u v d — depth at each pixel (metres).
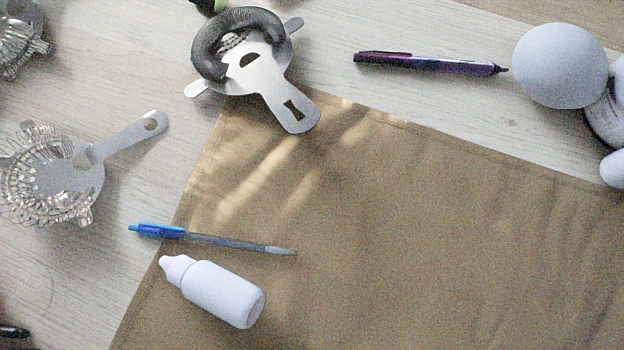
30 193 0.328
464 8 0.388
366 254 0.329
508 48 0.376
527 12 1.219
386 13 0.389
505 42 0.378
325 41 0.383
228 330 0.317
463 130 0.356
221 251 0.333
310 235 0.334
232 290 0.288
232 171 0.351
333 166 0.350
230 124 0.362
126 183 0.351
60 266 0.334
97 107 0.371
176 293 0.325
